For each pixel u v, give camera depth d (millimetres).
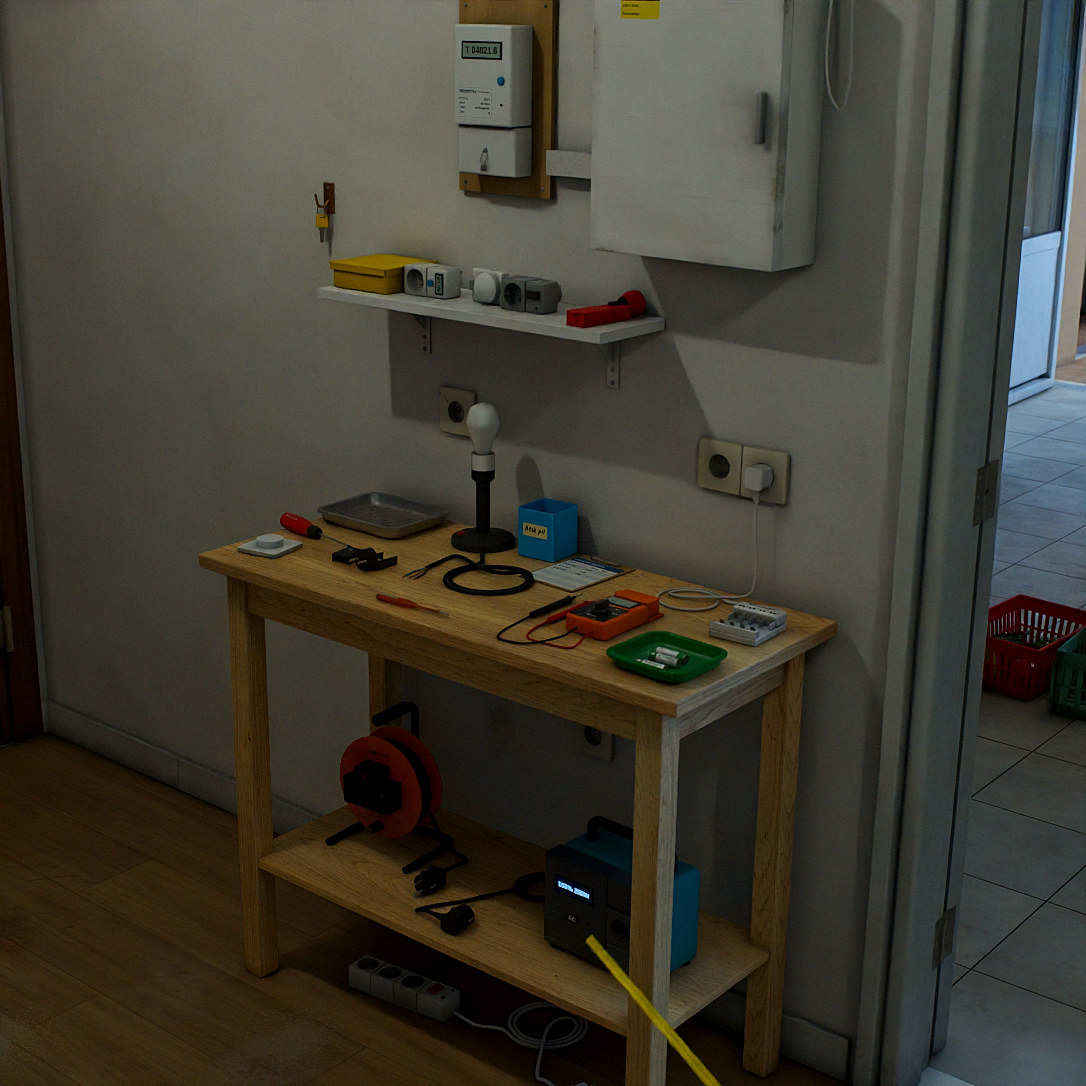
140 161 3513
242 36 3243
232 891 3465
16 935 3288
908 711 2630
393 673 3273
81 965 3190
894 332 2517
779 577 2743
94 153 3603
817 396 2624
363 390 3248
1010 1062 2930
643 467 2867
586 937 2751
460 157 2892
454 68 2932
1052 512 6104
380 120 3067
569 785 3137
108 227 3627
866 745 2709
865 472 2601
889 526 2595
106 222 3628
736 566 2791
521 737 3188
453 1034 2996
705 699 2409
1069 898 3472
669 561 2876
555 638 2565
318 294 3021
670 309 2761
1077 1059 2938
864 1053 2800
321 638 3485
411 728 3139
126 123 3515
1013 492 6346
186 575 3723
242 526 3565
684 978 2731
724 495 2775
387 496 3214
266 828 3091
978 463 2586
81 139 3620
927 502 2534
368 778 3041
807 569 2706
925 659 2586
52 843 3648
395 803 3050
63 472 3931
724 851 2940
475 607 2708
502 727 3213
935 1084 2868
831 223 2542
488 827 3221
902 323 2506
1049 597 5232
